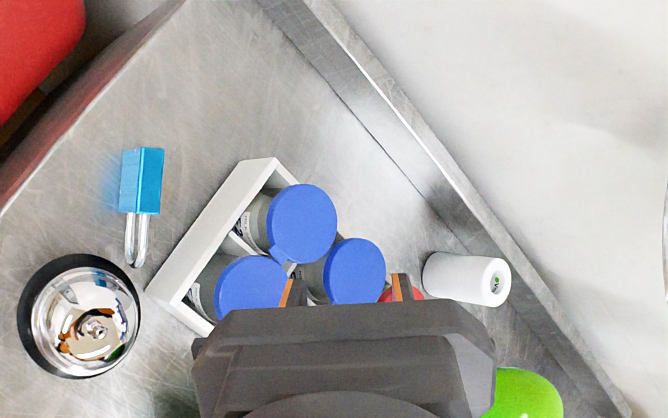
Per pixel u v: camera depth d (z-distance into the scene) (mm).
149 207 359
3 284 337
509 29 436
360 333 217
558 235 634
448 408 180
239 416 181
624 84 415
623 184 507
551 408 556
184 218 416
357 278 410
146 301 398
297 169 476
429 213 573
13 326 340
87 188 371
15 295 342
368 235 525
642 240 556
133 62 388
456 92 533
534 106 491
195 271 369
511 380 572
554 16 402
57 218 359
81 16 597
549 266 700
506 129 537
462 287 528
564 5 388
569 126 487
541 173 562
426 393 184
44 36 562
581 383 750
